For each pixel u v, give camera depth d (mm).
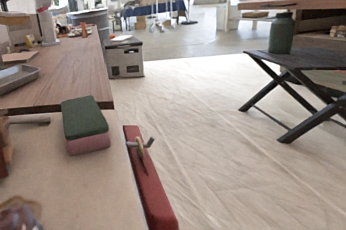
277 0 1127
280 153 998
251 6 1258
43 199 196
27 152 259
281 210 785
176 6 4898
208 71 1931
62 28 1491
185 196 824
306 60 999
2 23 590
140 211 175
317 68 927
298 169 926
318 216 774
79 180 207
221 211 777
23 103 403
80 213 179
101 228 167
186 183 869
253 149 1018
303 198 821
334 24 1516
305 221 760
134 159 267
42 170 227
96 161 226
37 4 1067
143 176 243
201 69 1995
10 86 476
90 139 237
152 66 2269
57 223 175
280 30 1081
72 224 172
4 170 223
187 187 854
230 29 3517
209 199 812
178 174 910
